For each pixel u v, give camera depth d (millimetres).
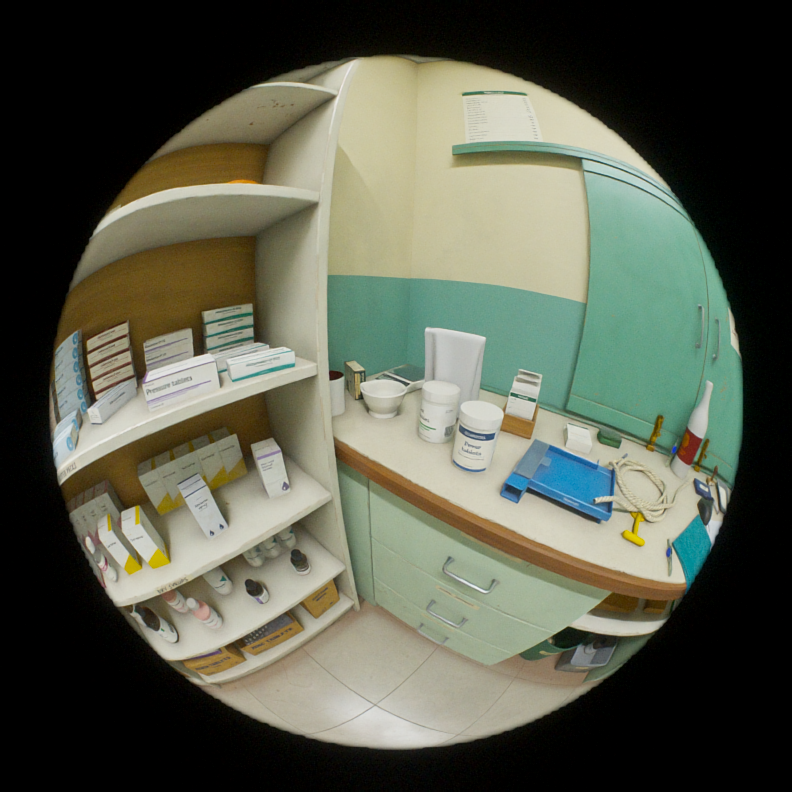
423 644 734
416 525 507
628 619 249
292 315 434
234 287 473
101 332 203
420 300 959
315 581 614
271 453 472
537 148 412
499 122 446
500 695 418
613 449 527
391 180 691
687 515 242
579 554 275
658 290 383
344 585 791
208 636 330
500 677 518
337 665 611
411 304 991
